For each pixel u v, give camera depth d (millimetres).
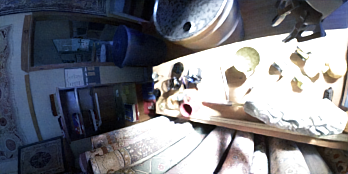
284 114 139
